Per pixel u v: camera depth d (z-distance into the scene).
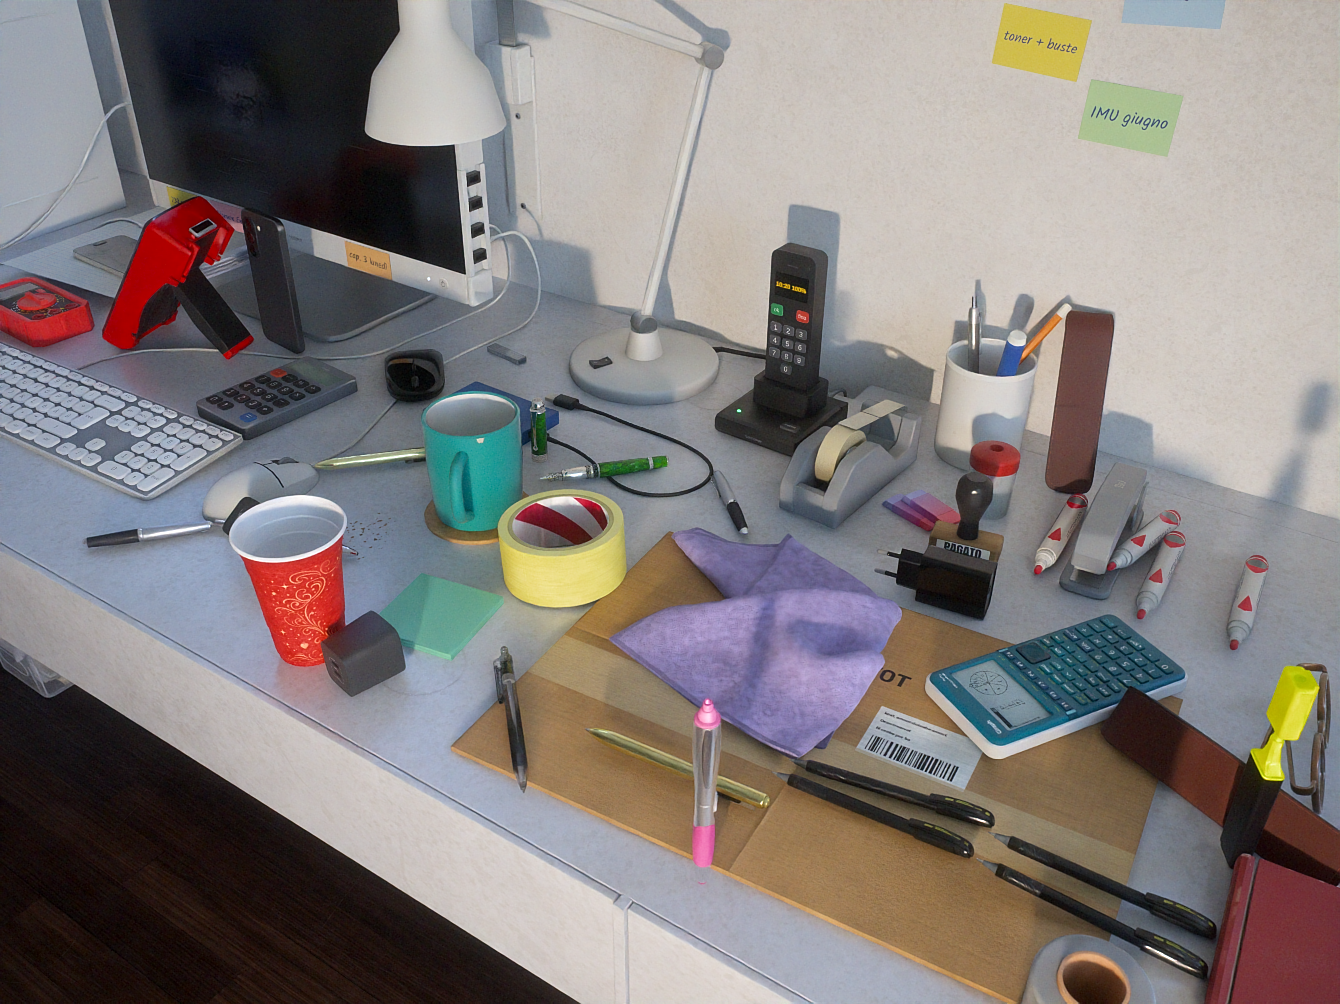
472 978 1.527
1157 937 0.672
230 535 0.831
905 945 0.678
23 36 1.521
